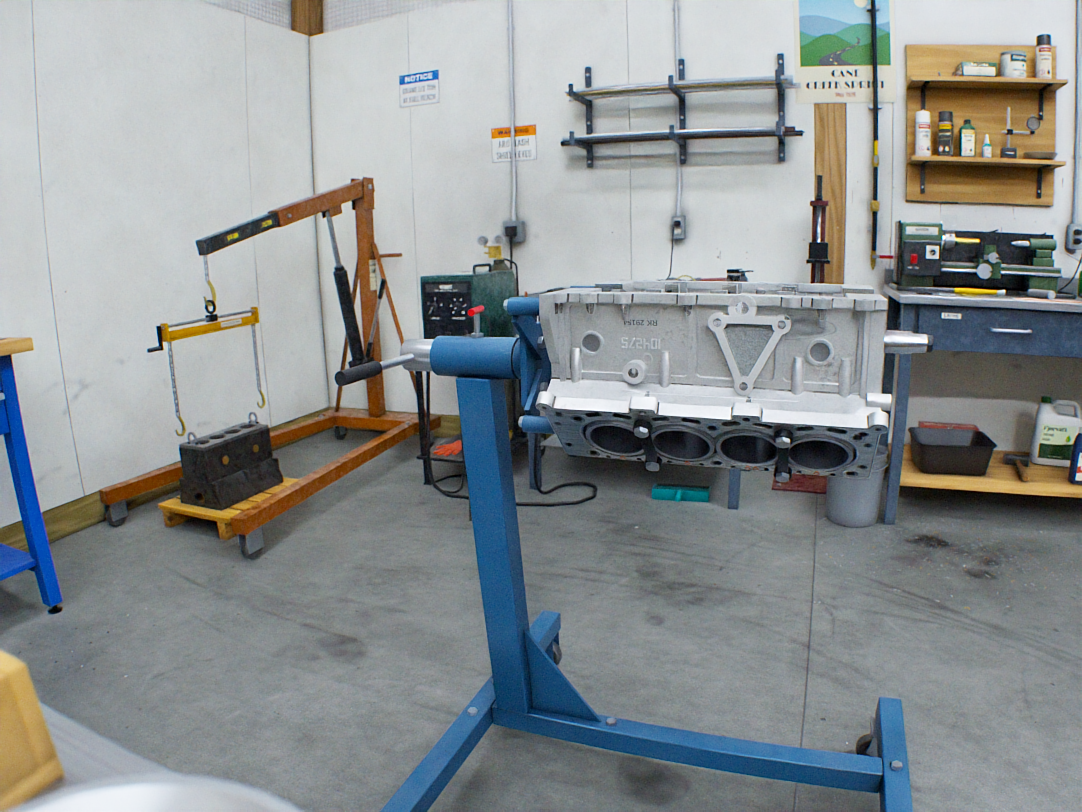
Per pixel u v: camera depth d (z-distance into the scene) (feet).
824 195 10.005
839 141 9.741
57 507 8.473
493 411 4.130
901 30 9.029
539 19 10.843
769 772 4.045
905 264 8.721
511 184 11.684
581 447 3.654
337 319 13.551
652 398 3.194
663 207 10.897
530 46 11.005
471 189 11.955
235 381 11.591
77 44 8.026
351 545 8.520
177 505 8.977
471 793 4.447
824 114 9.722
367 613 6.882
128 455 9.578
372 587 7.435
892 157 9.995
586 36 10.655
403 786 3.884
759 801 4.262
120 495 8.967
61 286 8.337
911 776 4.324
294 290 12.843
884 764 3.865
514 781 4.563
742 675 5.702
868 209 9.822
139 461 9.774
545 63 10.990
